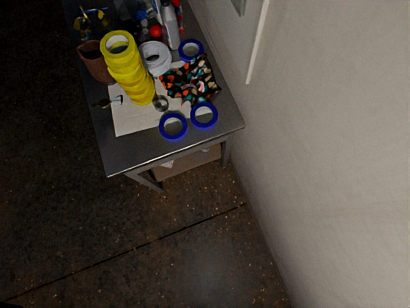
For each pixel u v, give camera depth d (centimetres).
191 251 171.2
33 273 169.0
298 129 59.5
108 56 79.5
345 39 35.4
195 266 168.2
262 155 97.0
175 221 177.7
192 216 178.5
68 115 206.1
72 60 223.4
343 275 64.7
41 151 196.6
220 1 75.0
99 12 119.1
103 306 161.9
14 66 222.6
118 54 79.6
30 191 186.8
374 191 41.1
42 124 204.0
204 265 168.3
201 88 103.6
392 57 29.4
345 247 58.1
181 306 160.9
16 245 174.9
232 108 105.8
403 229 37.8
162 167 170.0
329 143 48.8
